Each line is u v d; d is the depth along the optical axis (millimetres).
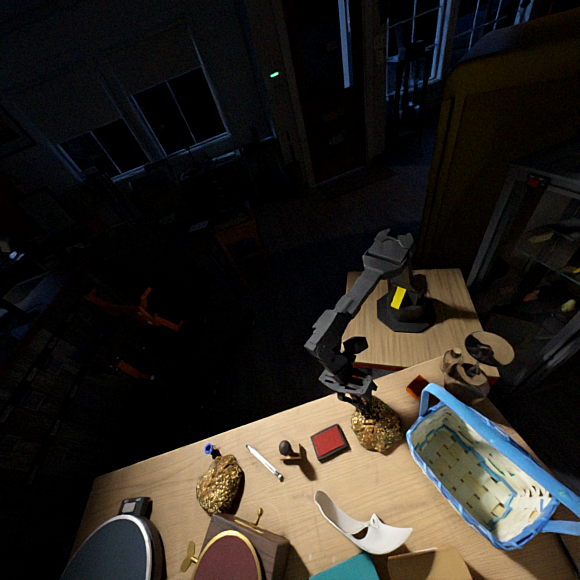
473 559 394
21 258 2766
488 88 1078
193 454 637
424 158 3330
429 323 829
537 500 369
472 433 462
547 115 1040
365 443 533
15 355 1160
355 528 436
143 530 509
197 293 2349
